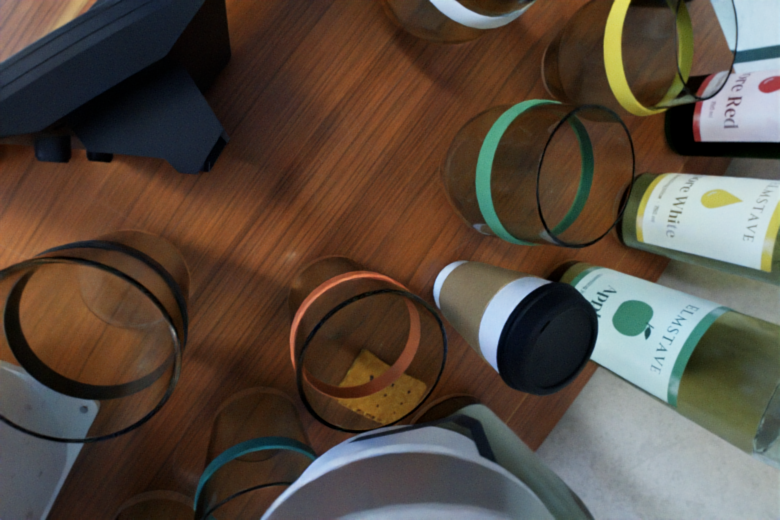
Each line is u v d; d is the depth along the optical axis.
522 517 0.055
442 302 0.253
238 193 0.210
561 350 0.189
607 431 0.354
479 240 0.280
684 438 0.302
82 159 0.177
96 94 0.102
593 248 0.331
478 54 0.242
